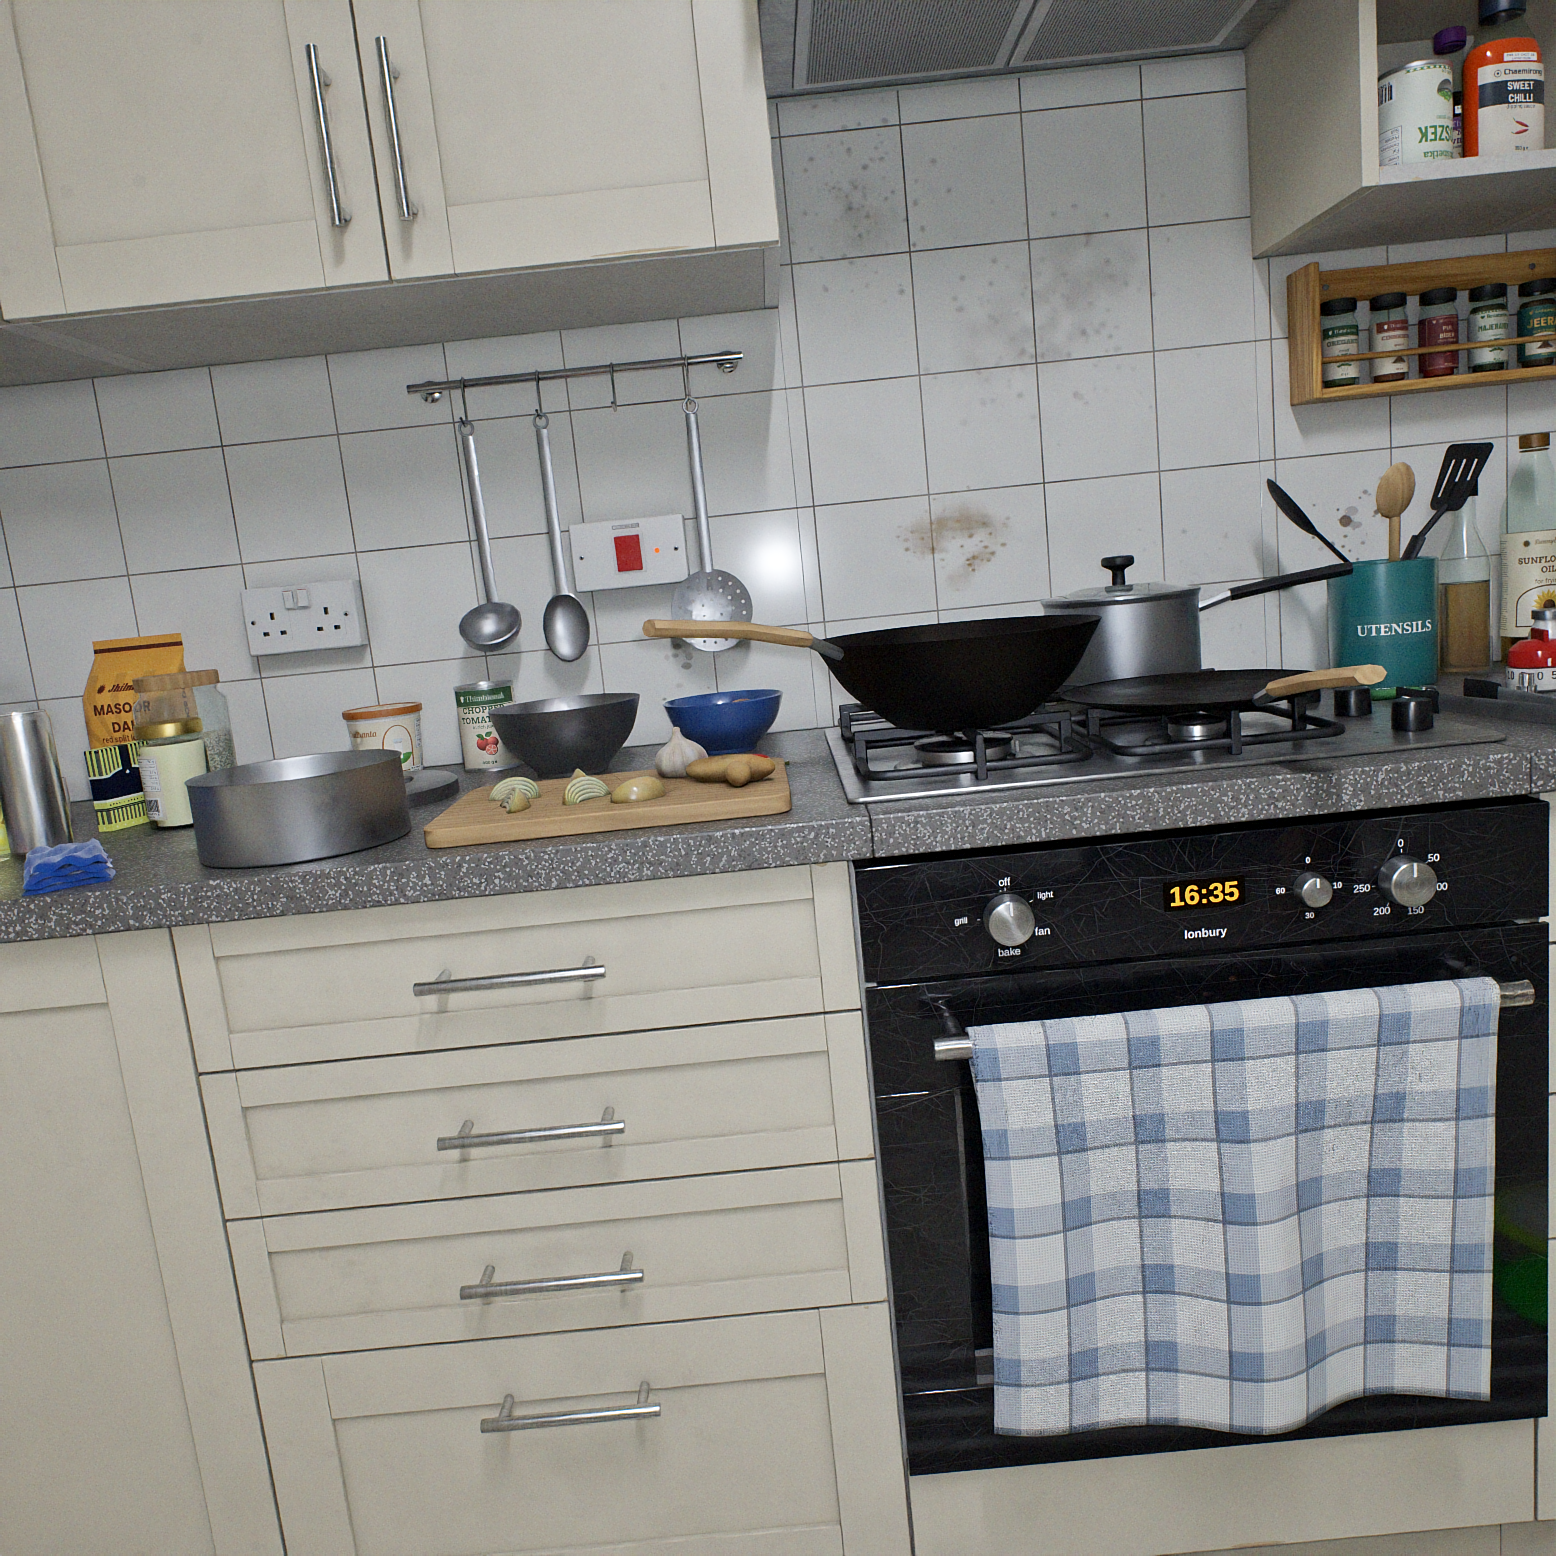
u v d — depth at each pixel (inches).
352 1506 46.74
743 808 43.00
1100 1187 41.26
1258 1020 40.06
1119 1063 40.31
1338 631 59.42
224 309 51.40
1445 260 61.27
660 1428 46.29
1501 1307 44.49
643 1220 44.93
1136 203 61.06
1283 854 41.73
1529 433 62.97
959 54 56.36
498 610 62.77
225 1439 45.99
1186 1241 41.47
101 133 48.92
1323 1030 40.16
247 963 43.26
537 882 41.60
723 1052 43.66
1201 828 42.60
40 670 64.45
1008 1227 40.98
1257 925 42.12
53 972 43.04
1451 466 63.21
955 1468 45.41
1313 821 42.00
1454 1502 46.74
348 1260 45.11
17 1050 43.73
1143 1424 42.52
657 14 48.34
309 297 50.85
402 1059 43.63
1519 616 61.21
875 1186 44.51
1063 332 62.03
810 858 41.53
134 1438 46.22
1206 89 60.23
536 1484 46.64
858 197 60.93
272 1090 43.79
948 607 64.21
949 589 64.06
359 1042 43.52
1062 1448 45.30
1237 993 42.51
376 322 56.40
